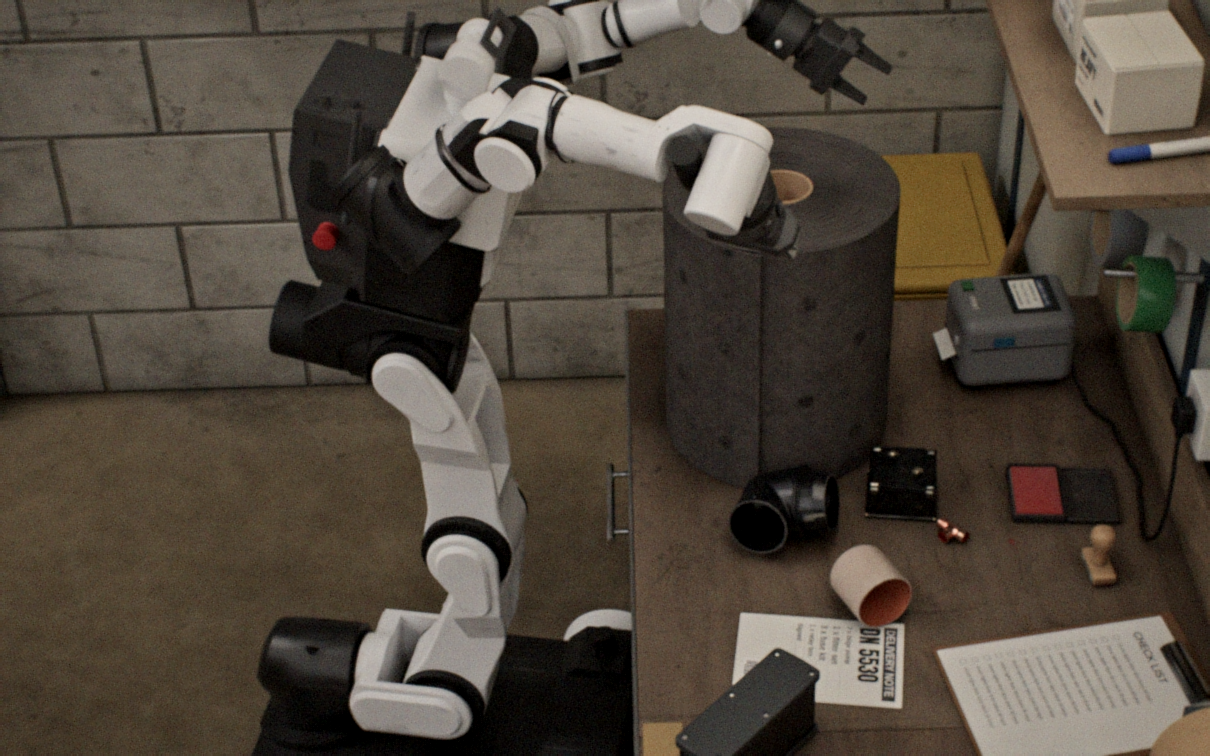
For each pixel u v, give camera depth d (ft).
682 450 9.626
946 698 8.378
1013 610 8.766
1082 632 8.629
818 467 9.389
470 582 10.449
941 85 13.537
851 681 8.460
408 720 11.183
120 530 13.859
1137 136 8.006
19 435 14.708
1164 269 8.755
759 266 8.668
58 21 13.217
